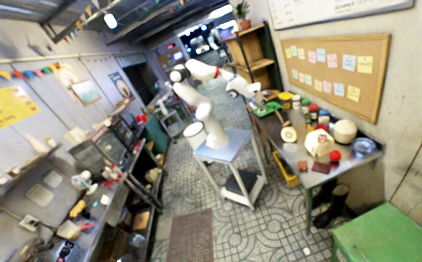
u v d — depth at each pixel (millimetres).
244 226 1442
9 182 840
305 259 1011
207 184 2115
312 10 720
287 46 1135
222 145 1309
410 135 503
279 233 1252
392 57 467
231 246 1328
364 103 667
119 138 1774
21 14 1361
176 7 4076
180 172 2563
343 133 759
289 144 996
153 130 3026
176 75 968
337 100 857
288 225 1273
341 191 1050
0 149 987
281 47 1222
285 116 1259
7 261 736
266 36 1325
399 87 484
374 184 783
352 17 545
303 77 1123
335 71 774
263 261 1123
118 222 1655
